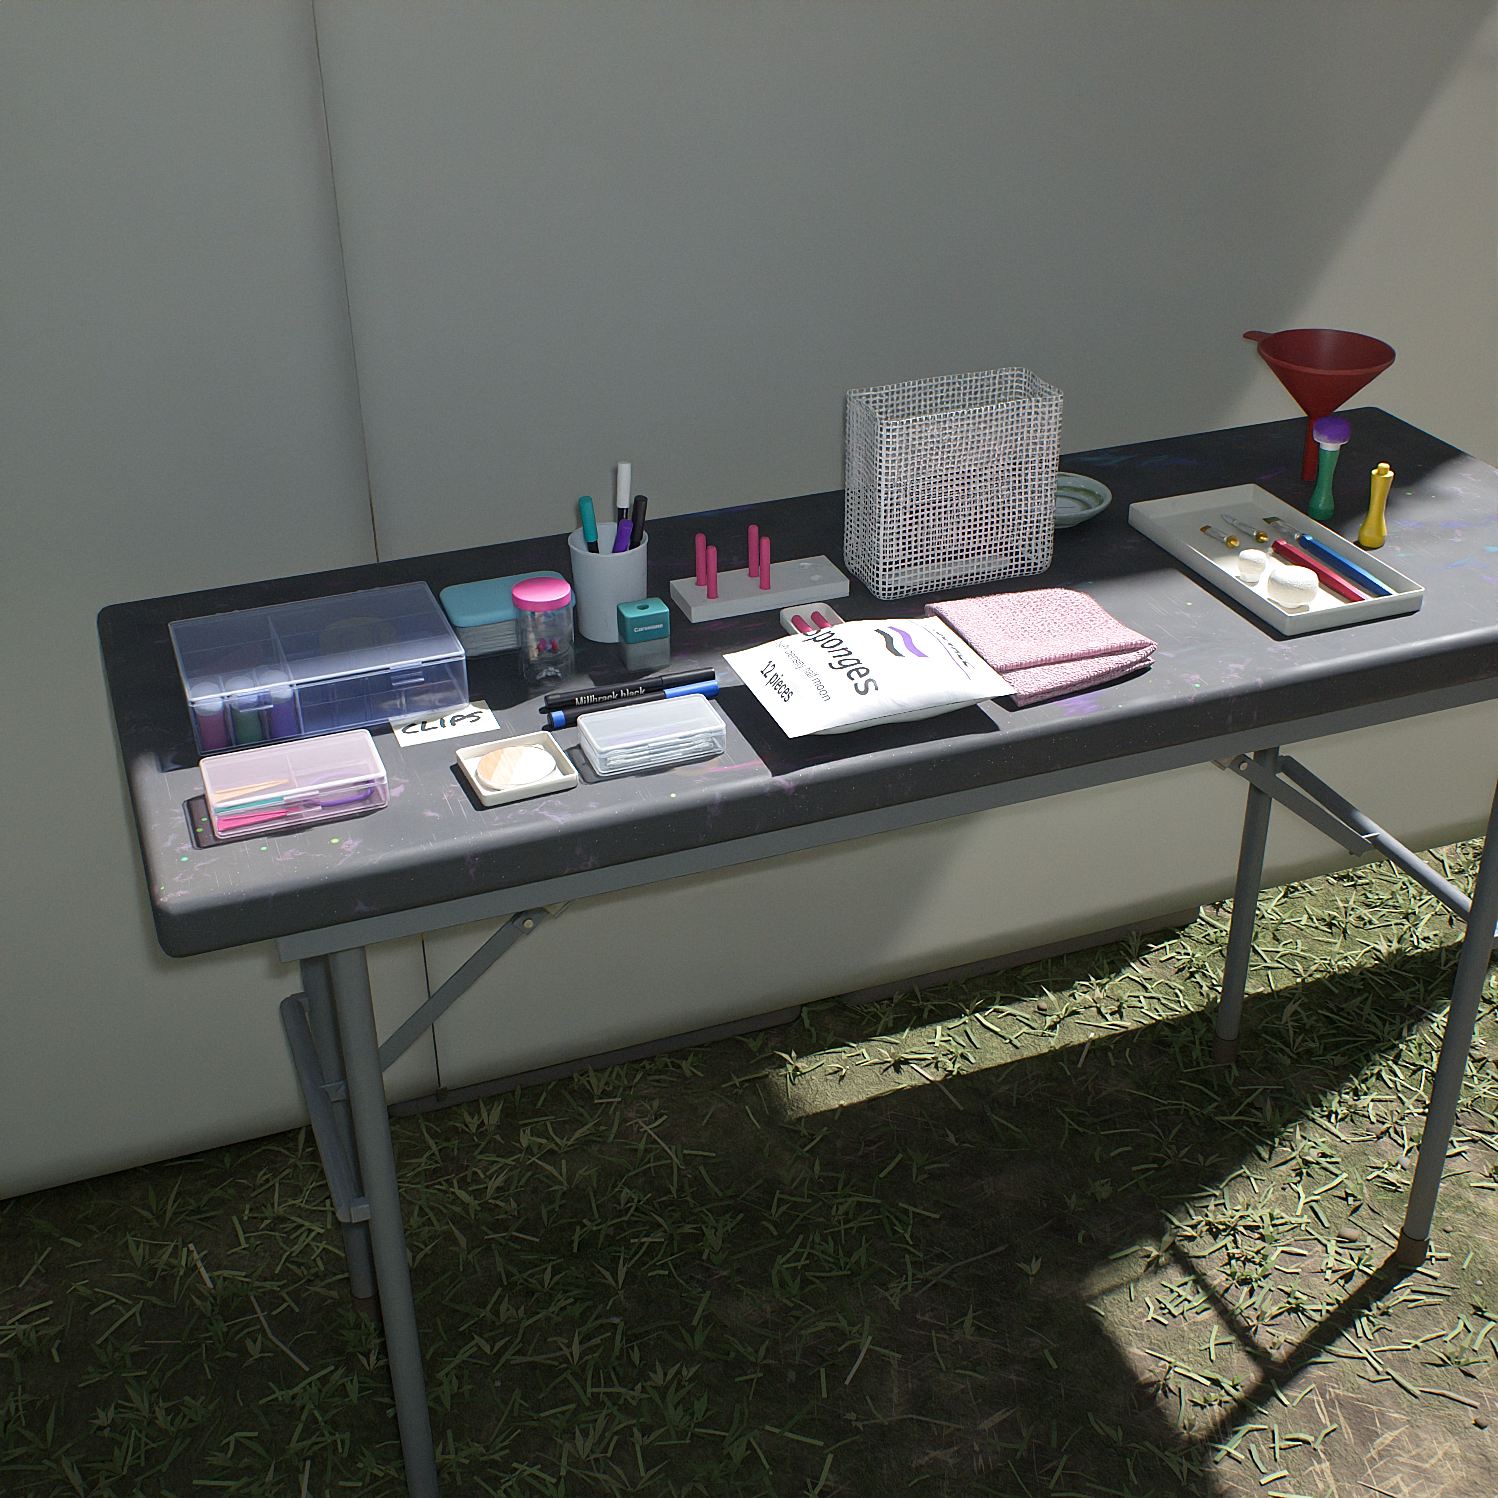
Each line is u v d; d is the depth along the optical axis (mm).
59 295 1459
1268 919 2394
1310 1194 1984
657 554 1597
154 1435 1730
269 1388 1777
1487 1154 2034
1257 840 2020
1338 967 2315
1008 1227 1948
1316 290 1872
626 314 1630
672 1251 1924
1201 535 1615
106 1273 1906
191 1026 1802
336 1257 1922
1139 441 1881
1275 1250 1916
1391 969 2313
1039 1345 1812
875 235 1677
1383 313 1910
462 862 1218
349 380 1570
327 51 1447
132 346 1495
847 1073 2161
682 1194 1992
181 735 1339
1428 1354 1797
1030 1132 2072
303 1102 1888
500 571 1571
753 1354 1790
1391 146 1827
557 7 1493
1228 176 1780
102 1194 2004
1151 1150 2038
